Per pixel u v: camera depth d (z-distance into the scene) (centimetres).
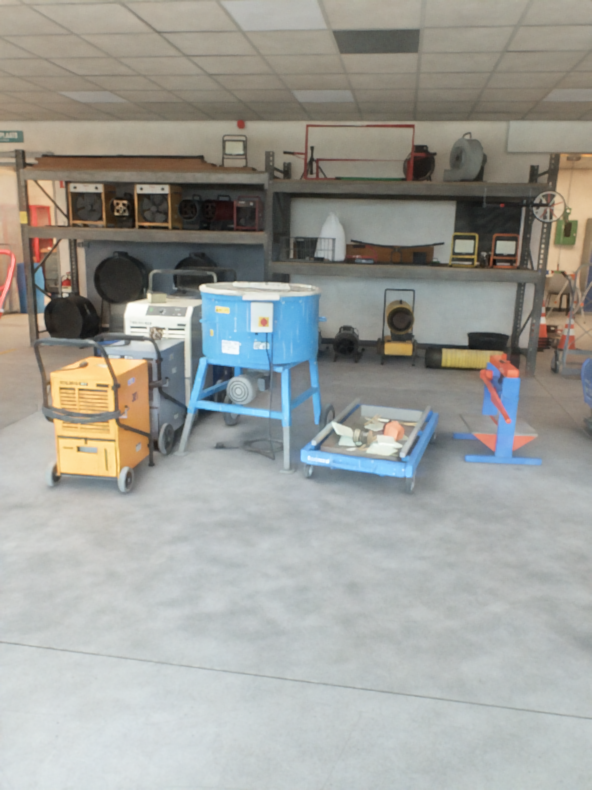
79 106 713.7
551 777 171.3
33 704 192.3
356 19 398.6
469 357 682.4
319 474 381.1
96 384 333.1
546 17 385.7
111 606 243.0
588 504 348.4
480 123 736.6
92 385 335.5
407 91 595.3
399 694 200.6
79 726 184.4
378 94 610.4
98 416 338.4
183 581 261.6
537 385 626.7
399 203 771.6
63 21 417.9
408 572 273.3
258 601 248.9
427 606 248.6
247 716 189.9
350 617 240.1
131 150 806.1
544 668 214.6
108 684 201.6
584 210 1215.7
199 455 407.7
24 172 701.5
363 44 451.1
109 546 288.6
